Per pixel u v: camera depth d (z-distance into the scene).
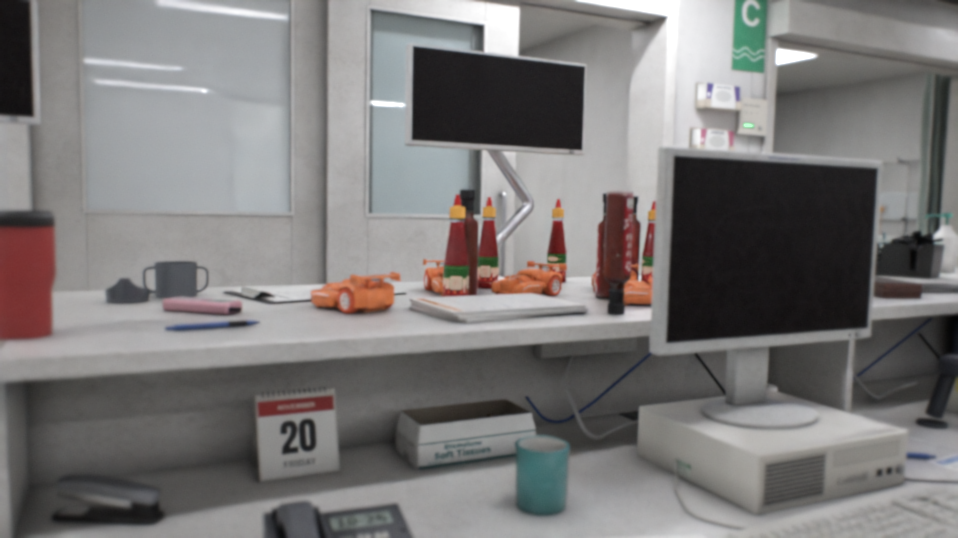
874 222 1.348
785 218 1.253
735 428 1.215
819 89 8.115
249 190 3.004
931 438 1.489
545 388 1.547
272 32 2.990
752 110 4.131
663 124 3.735
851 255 1.329
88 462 1.183
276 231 3.052
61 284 2.729
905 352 2.053
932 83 5.296
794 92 8.417
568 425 1.530
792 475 1.115
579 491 1.174
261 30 2.971
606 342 1.568
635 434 1.478
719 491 1.160
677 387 1.703
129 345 0.991
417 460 1.254
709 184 1.177
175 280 1.466
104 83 2.745
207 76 2.898
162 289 1.467
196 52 2.873
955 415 1.665
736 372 1.298
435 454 1.263
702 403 1.369
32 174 2.659
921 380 2.012
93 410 1.179
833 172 1.292
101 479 1.028
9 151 2.529
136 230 2.823
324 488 1.164
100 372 0.945
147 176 2.836
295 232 3.086
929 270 2.277
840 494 1.165
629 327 1.305
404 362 1.404
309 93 3.061
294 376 1.315
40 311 1.026
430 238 3.300
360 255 3.166
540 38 6.008
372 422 1.387
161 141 2.847
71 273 2.740
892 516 1.041
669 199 1.147
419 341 1.133
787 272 1.266
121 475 1.199
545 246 6.221
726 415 1.253
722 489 1.154
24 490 1.084
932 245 2.265
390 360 1.392
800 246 1.274
